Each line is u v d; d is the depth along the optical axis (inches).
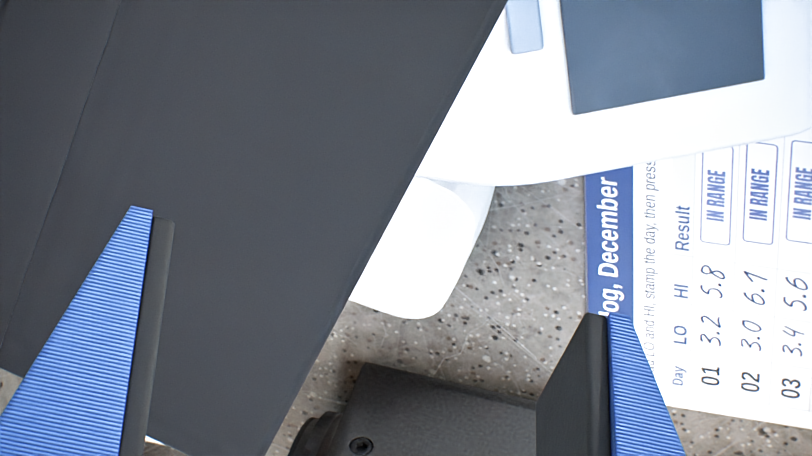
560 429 7.45
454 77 10.24
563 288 30.87
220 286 11.71
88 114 11.10
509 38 21.35
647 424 7.18
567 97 21.96
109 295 6.91
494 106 22.00
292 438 34.74
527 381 32.36
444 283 29.62
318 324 11.69
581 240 30.16
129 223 7.13
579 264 30.48
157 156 11.17
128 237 7.09
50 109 11.15
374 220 11.04
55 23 10.73
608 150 22.46
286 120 10.74
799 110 22.43
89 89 10.98
